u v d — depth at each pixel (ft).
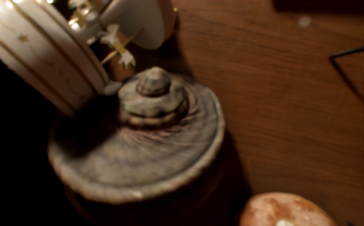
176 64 0.690
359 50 0.463
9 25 0.334
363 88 0.535
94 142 0.452
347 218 0.571
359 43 0.529
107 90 0.630
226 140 0.515
